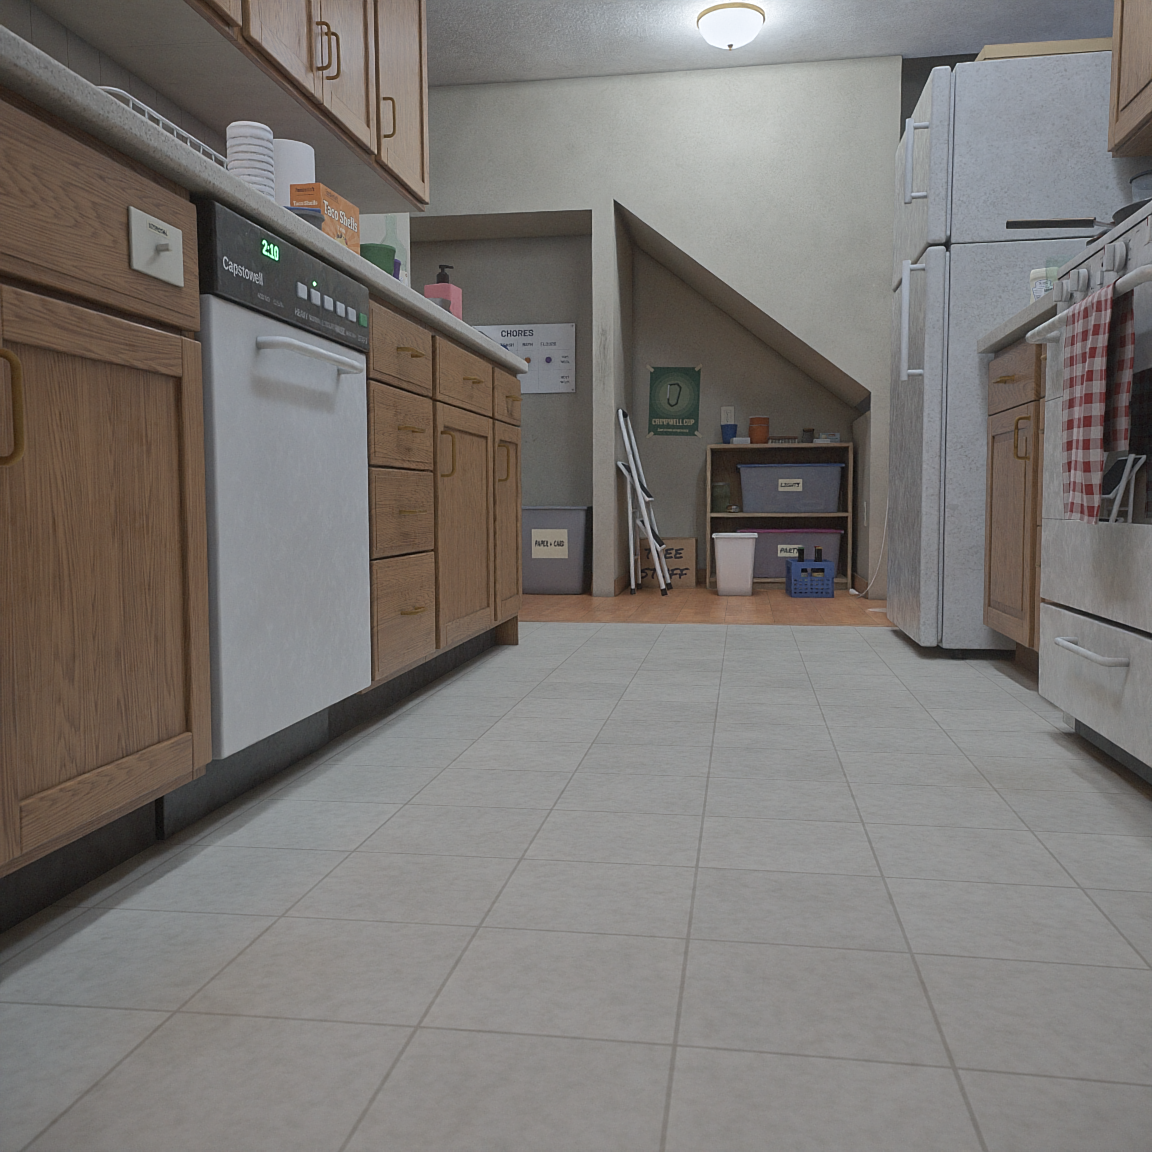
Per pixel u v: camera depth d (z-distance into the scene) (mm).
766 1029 973
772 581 5698
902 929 1198
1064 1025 985
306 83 2507
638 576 5694
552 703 2523
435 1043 951
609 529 5283
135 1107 859
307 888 1329
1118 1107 856
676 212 5141
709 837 1520
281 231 1659
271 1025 986
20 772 1096
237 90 2480
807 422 5986
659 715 2378
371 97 2938
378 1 2995
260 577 1603
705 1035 963
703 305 6032
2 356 1026
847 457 5687
